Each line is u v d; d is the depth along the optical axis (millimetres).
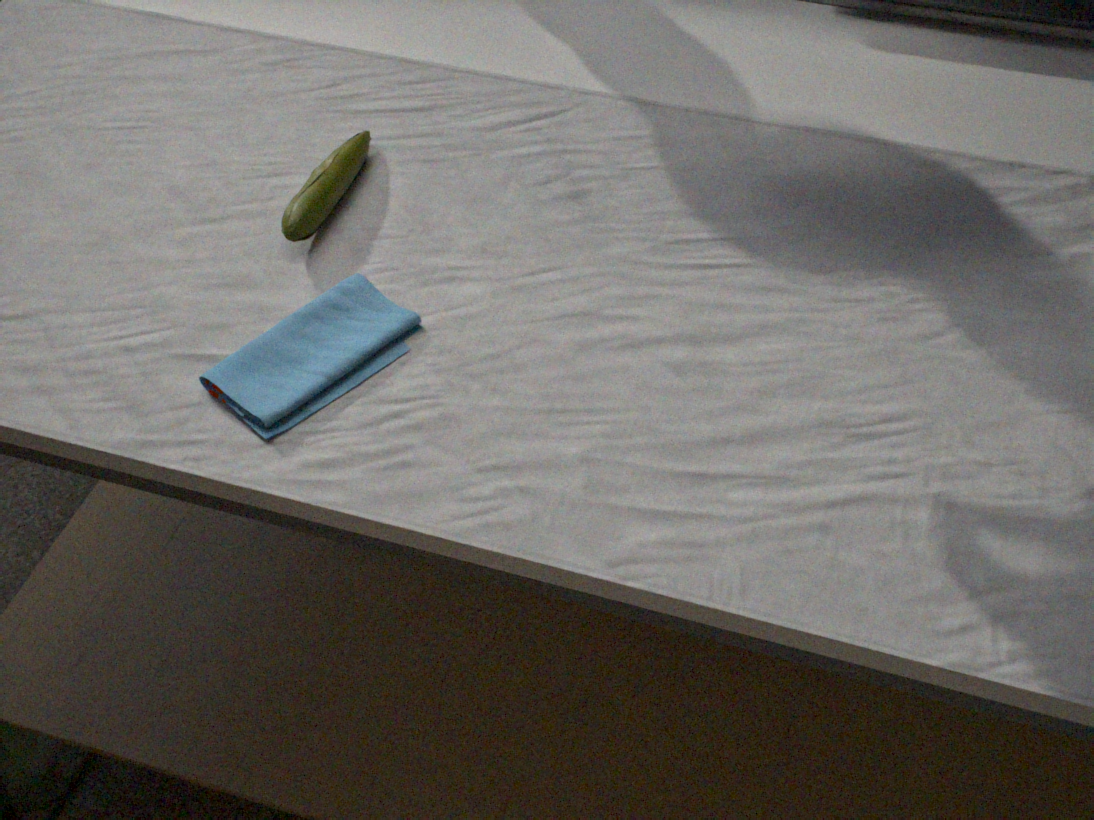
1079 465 1273
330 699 1920
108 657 1981
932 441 1298
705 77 1646
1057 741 1830
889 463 1285
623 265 1461
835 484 1274
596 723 1877
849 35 1679
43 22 1776
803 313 1406
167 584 2051
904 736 1844
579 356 1386
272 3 1780
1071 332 1372
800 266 1447
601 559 1237
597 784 1824
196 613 2018
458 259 1479
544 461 1308
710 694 1895
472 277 1462
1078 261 1430
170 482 1342
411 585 2027
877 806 1787
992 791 1792
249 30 1746
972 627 1176
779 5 1723
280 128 1627
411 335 1414
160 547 2092
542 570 1244
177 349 1420
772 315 1406
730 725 1865
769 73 1644
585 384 1363
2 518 2444
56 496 2468
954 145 1549
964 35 1666
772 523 1251
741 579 1217
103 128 1642
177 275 1486
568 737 1867
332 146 1603
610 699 1898
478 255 1482
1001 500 1254
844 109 1597
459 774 1842
